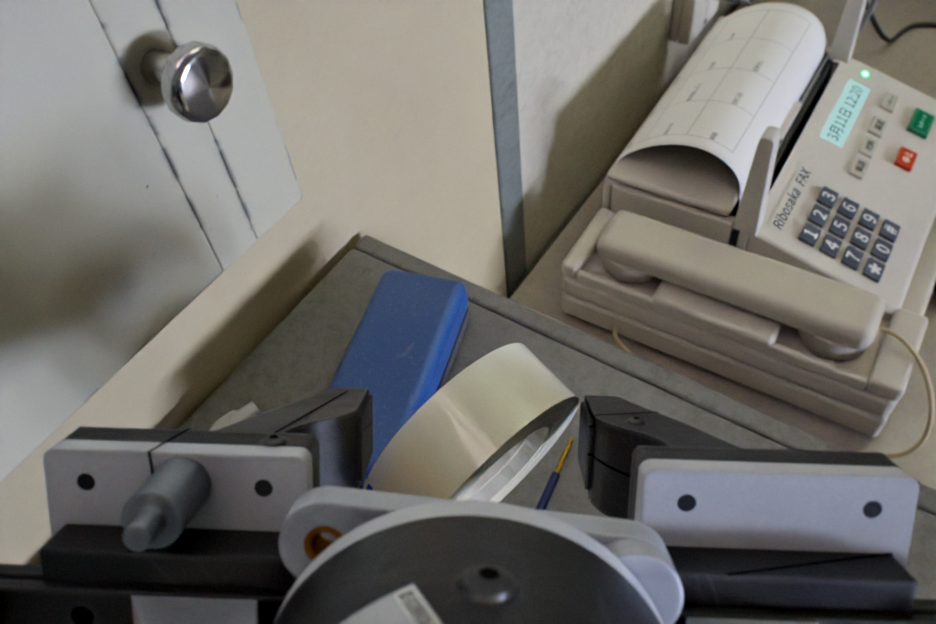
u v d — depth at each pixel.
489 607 0.079
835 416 0.560
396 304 0.384
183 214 0.255
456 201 0.550
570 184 0.716
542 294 0.678
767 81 0.621
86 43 0.205
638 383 0.377
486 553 0.089
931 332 0.613
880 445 0.559
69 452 0.126
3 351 0.220
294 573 0.110
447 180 0.528
